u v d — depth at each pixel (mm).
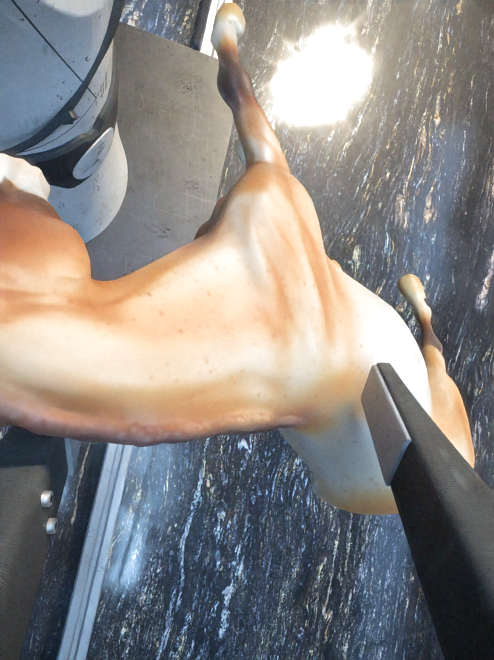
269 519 446
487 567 78
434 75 553
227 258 110
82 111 253
